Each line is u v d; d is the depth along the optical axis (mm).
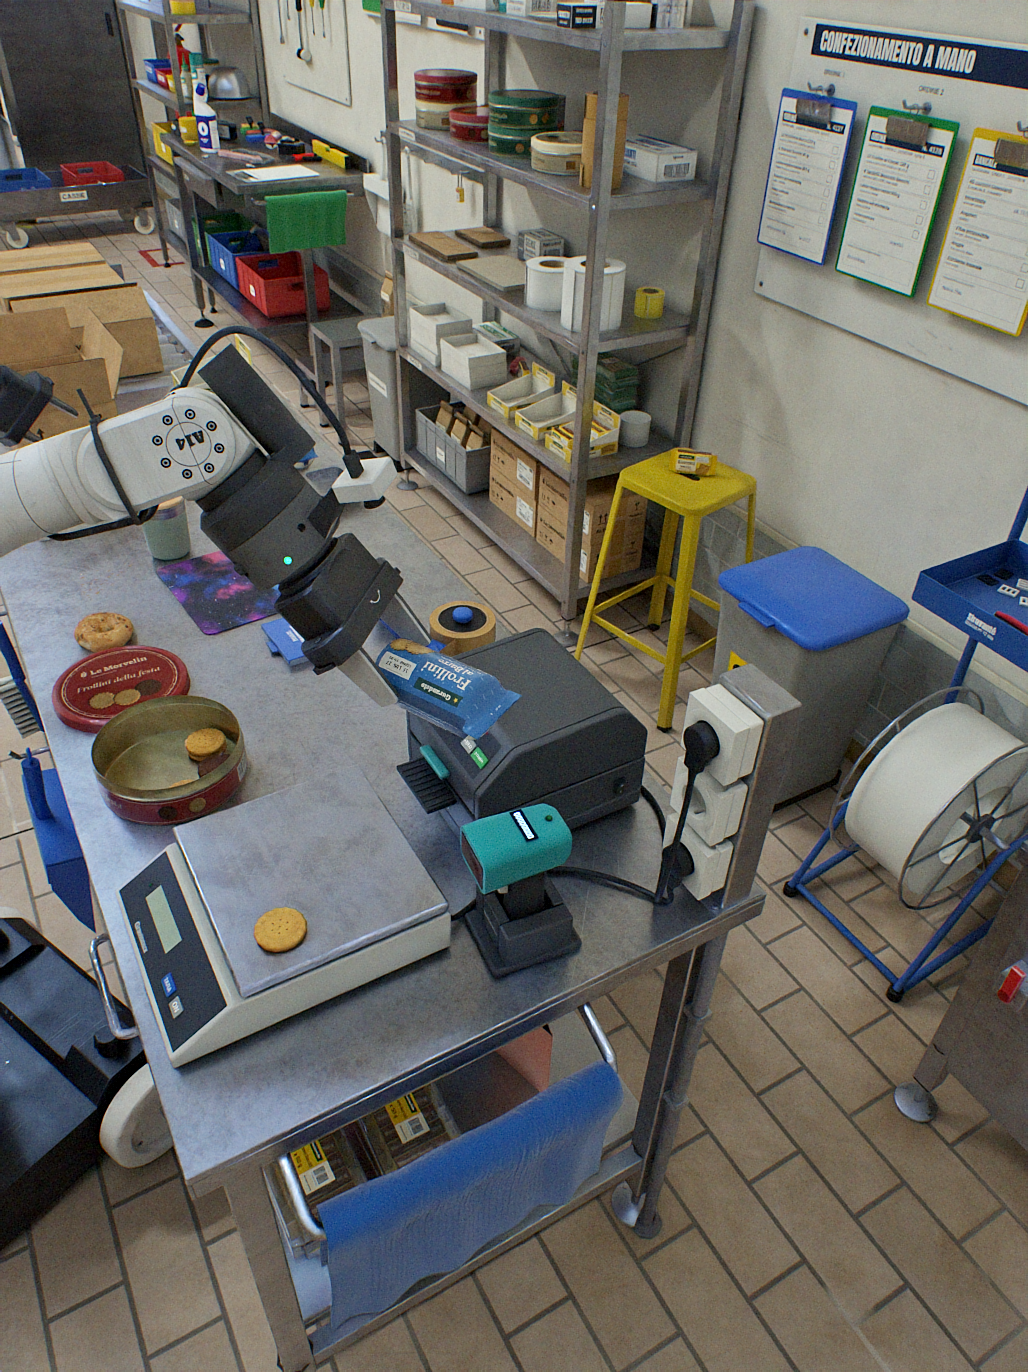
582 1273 1633
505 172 2571
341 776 1189
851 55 2023
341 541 809
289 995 996
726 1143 1814
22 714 1805
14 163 7106
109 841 1213
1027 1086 1591
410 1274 1073
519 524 3300
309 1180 1389
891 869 1987
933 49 1868
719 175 2396
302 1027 1019
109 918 1121
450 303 3910
